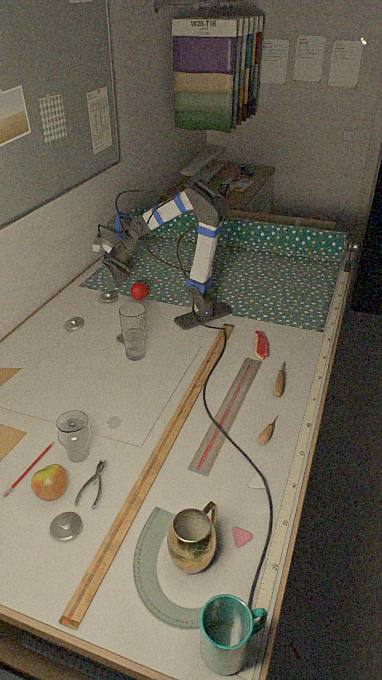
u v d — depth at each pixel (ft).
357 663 5.253
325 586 5.944
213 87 7.461
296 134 9.371
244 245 6.689
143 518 3.333
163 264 6.528
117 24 6.080
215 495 3.485
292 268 6.413
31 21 4.616
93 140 6.005
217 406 4.248
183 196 4.672
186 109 7.769
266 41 8.723
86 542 3.187
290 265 6.485
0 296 5.023
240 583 2.959
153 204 8.167
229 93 7.415
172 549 2.880
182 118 7.885
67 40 5.169
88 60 5.590
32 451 3.833
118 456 3.787
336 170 9.463
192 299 5.762
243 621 2.618
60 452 3.824
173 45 7.339
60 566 3.053
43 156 5.170
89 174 6.075
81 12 5.298
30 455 3.800
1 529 3.269
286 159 9.680
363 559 6.228
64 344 5.010
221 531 3.249
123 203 7.156
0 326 5.115
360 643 5.416
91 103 5.809
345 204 9.742
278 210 10.284
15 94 4.602
